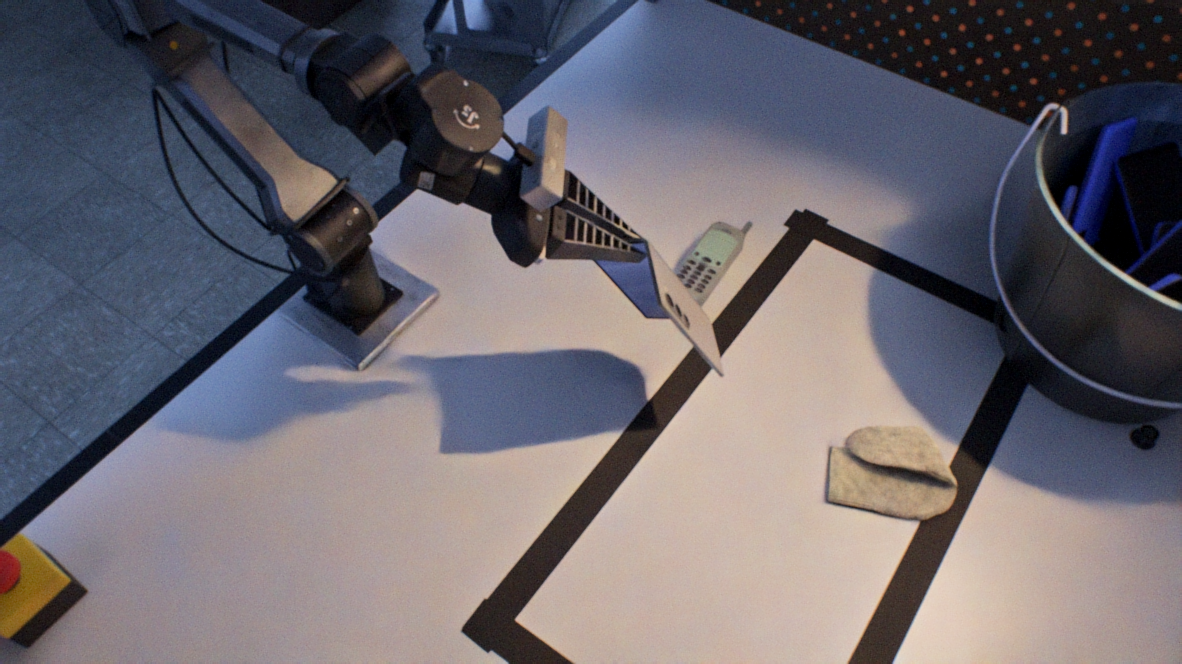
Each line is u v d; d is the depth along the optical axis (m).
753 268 1.025
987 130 1.164
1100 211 0.901
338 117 0.663
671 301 0.733
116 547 0.829
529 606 0.789
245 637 0.776
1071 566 0.802
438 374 0.943
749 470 0.867
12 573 0.735
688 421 0.902
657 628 0.775
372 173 2.429
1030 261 0.837
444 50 2.681
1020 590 0.789
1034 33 1.079
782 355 0.950
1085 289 0.764
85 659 0.766
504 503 0.851
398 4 2.923
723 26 1.314
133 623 0.785
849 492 0.842
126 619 0.787
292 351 0.965
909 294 0.998
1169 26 0.979
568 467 0.873
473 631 0.776
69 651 0.771
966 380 0.927
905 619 0.776
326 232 0.858
